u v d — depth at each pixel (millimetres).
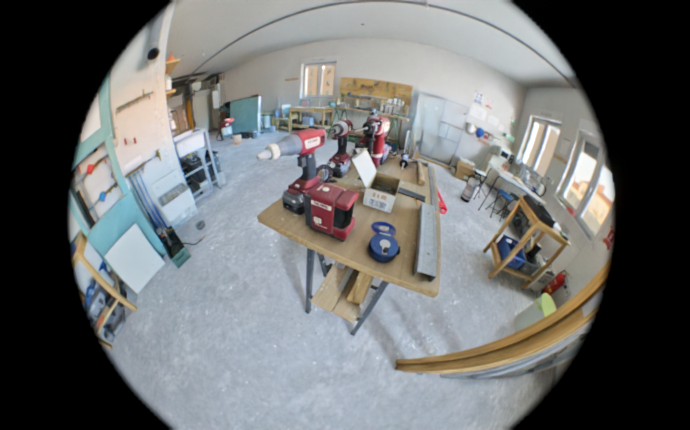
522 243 794
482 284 1087
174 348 450
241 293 942
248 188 1953
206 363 489
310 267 691
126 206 512
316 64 3401
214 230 1341
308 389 542
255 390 468
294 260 1225
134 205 593
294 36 2357
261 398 437
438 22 1009
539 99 975
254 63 3782
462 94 2413
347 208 330
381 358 714
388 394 524
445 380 533
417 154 3164
